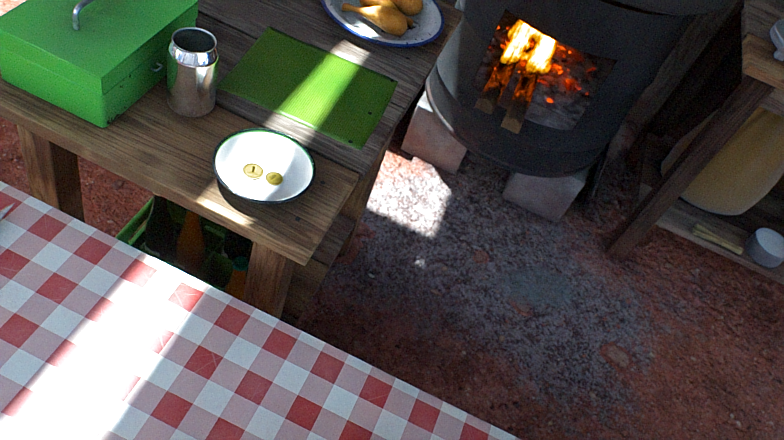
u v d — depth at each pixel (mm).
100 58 844
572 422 1656
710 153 1718
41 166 1018
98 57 844
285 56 1084
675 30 1605
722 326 1997
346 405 731
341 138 997
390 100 1085
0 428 627
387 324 1698
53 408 651
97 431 648
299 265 1543
